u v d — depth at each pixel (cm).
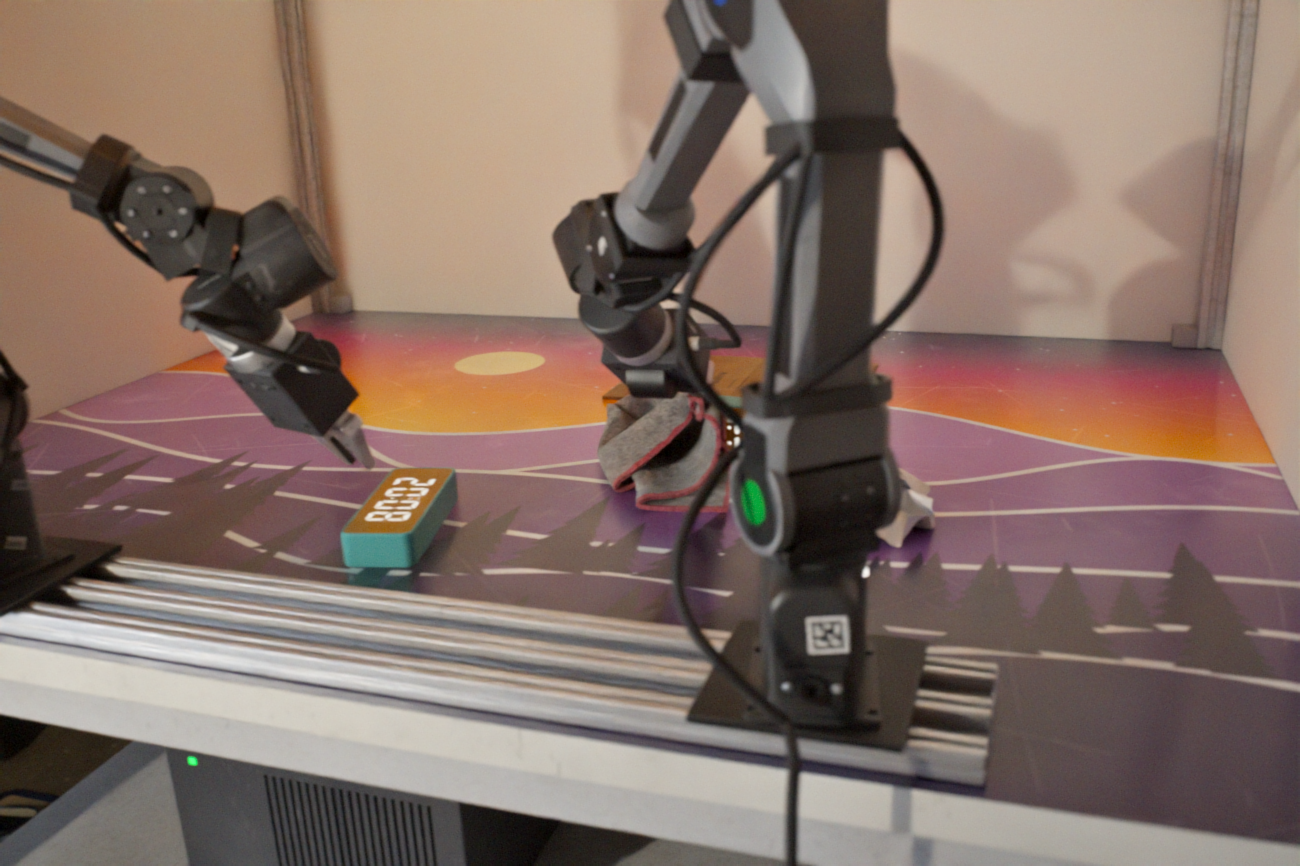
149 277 159.3
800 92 59.2
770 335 61.9
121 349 155.3
